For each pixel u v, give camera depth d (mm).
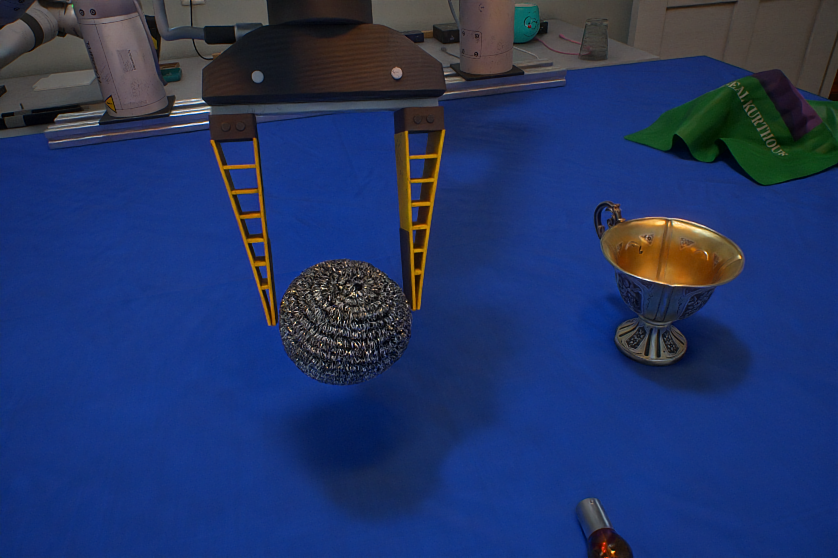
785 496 339
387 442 388
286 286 550
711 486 348
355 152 824
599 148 794
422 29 2065
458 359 453
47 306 541
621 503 342
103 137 906
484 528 333
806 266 536
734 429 383
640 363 439
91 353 480
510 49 994
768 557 309
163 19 285
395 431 396
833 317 473
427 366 448
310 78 288
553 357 450
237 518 346
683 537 322
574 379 429
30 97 1603
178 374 454
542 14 2144
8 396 442
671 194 670
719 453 367
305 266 578
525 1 2104
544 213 646
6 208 727
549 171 739
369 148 834
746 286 514
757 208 633
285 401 424
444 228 628
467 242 601
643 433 384
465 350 462
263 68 282
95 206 718
